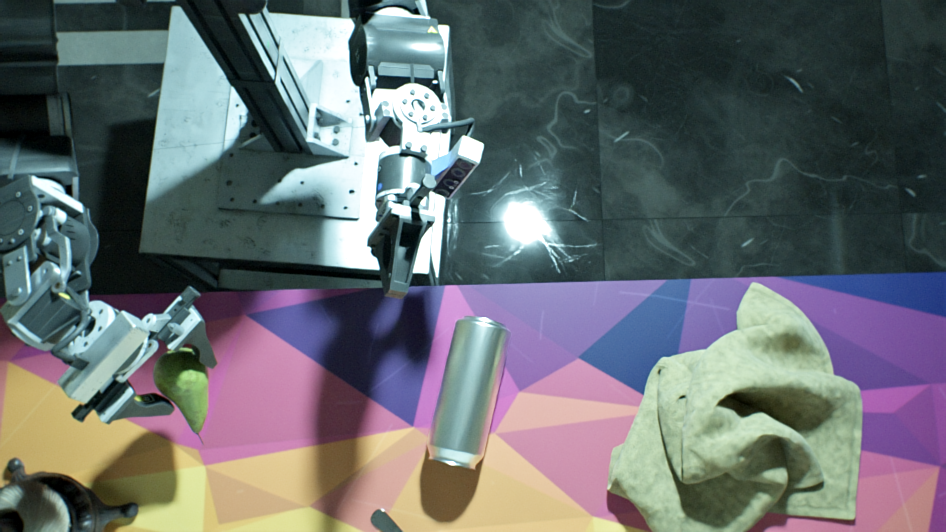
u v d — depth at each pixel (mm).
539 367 1274
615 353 1278
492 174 2163
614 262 2132
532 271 2127
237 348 1276
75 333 968
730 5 2233
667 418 1220
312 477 1249
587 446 1257
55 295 987
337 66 1695
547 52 2212
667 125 2185
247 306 1285
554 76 2202
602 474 1252
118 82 2193
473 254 2133
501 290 1291
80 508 1191
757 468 1208
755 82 2203
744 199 2157
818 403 1236
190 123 1687
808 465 1228
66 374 1002
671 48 2215
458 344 1221
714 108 2192
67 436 1255
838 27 2226
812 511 1241
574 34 2219
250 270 2124
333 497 1245
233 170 1663
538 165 2167
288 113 1472
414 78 1142
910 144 2181
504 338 1227
